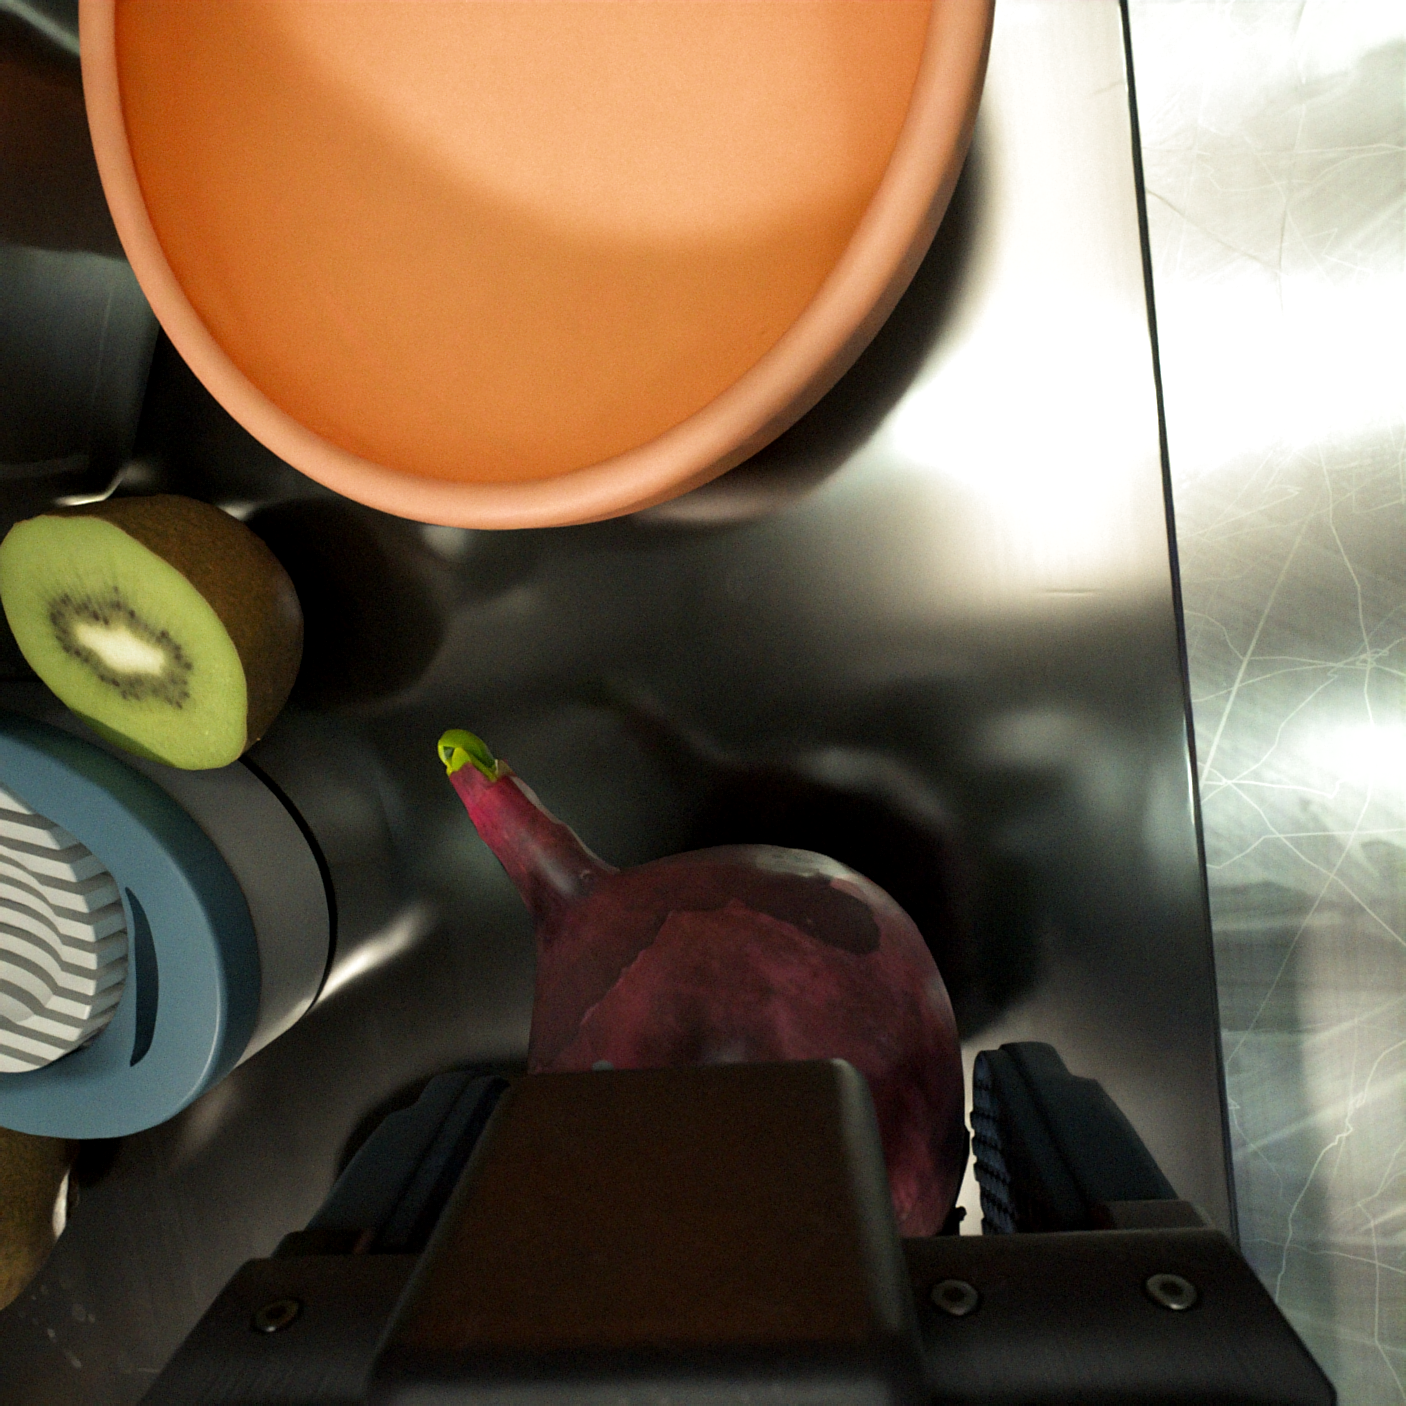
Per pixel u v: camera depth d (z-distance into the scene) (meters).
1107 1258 0.090
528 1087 0.086
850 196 0.150
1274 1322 0.081
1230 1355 0.079
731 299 0.164
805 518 0.184
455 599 0.208
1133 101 0.157
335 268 0.175
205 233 0.160
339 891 0.230
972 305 0.169
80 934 0.210
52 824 0.212
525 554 0.202
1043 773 0.179
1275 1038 0.229
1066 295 0.165
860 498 0.180
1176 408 0.213
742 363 0.158
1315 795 0.218
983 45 0.113
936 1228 0.156
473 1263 0.064
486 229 0.178
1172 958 0.178
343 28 0.170
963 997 0.191
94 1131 0.217
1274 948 0.226
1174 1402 0.076
